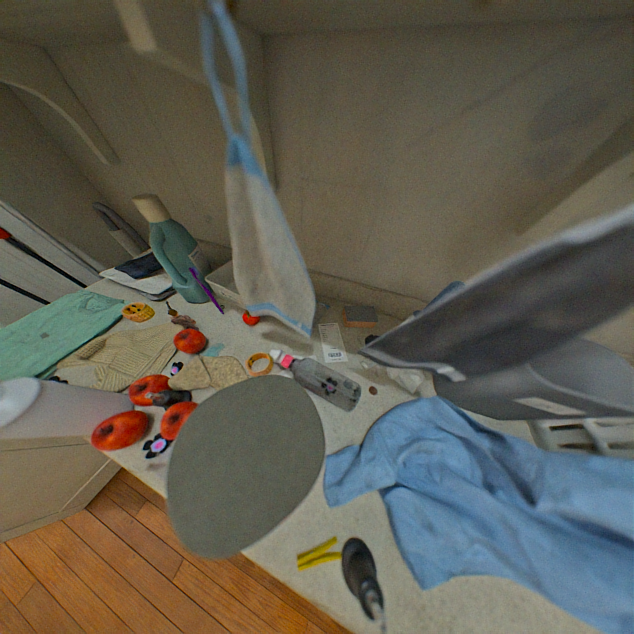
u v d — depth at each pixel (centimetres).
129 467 27.9
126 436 26.7
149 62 28.7
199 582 70.8
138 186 52.0
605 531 16.1
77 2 17.5
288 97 25.8
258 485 19.5
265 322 48.6
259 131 27.2
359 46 20.3
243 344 43.6
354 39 20.1
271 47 22.8
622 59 15.8
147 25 13.4
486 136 21.8
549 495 15.8
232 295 47.5
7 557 72.4
